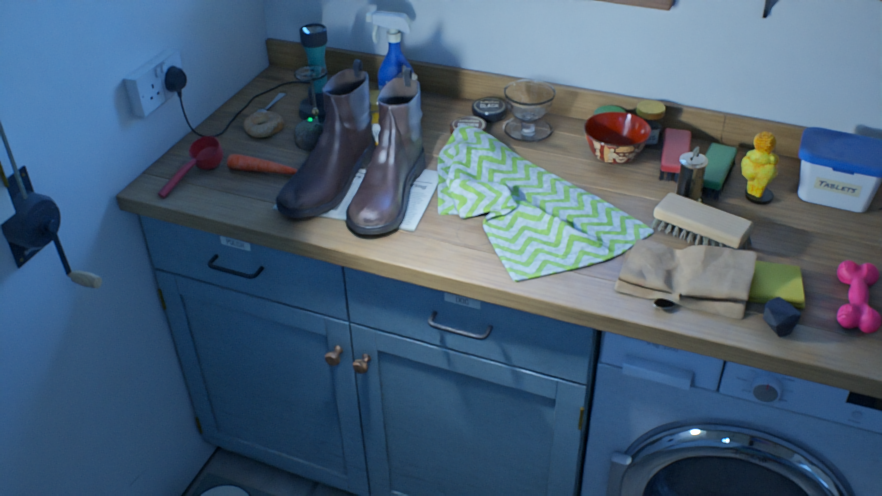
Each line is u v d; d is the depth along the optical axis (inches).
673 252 60.97
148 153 73.15
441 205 67.25
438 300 64.35
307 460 84.51
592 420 67.15
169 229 71.77
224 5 78.59
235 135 76.82
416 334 67.42
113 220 70.76
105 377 73.92
